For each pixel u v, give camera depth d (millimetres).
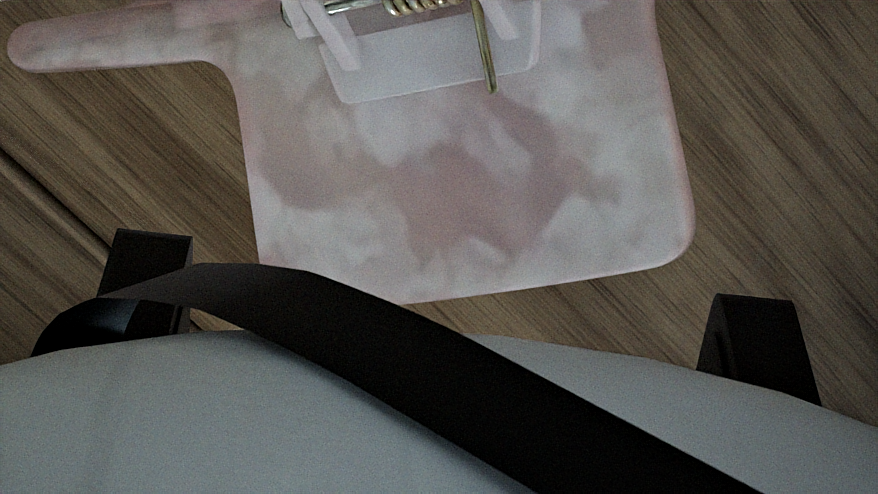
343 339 65
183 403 63
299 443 60
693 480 56
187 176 264
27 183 277
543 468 57
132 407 63
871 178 228
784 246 240
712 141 232
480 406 60
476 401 61
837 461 64
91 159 268
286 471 58
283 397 63
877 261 237
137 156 264
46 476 60
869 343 247
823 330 248
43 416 63
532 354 67
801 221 236
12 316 298
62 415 63
